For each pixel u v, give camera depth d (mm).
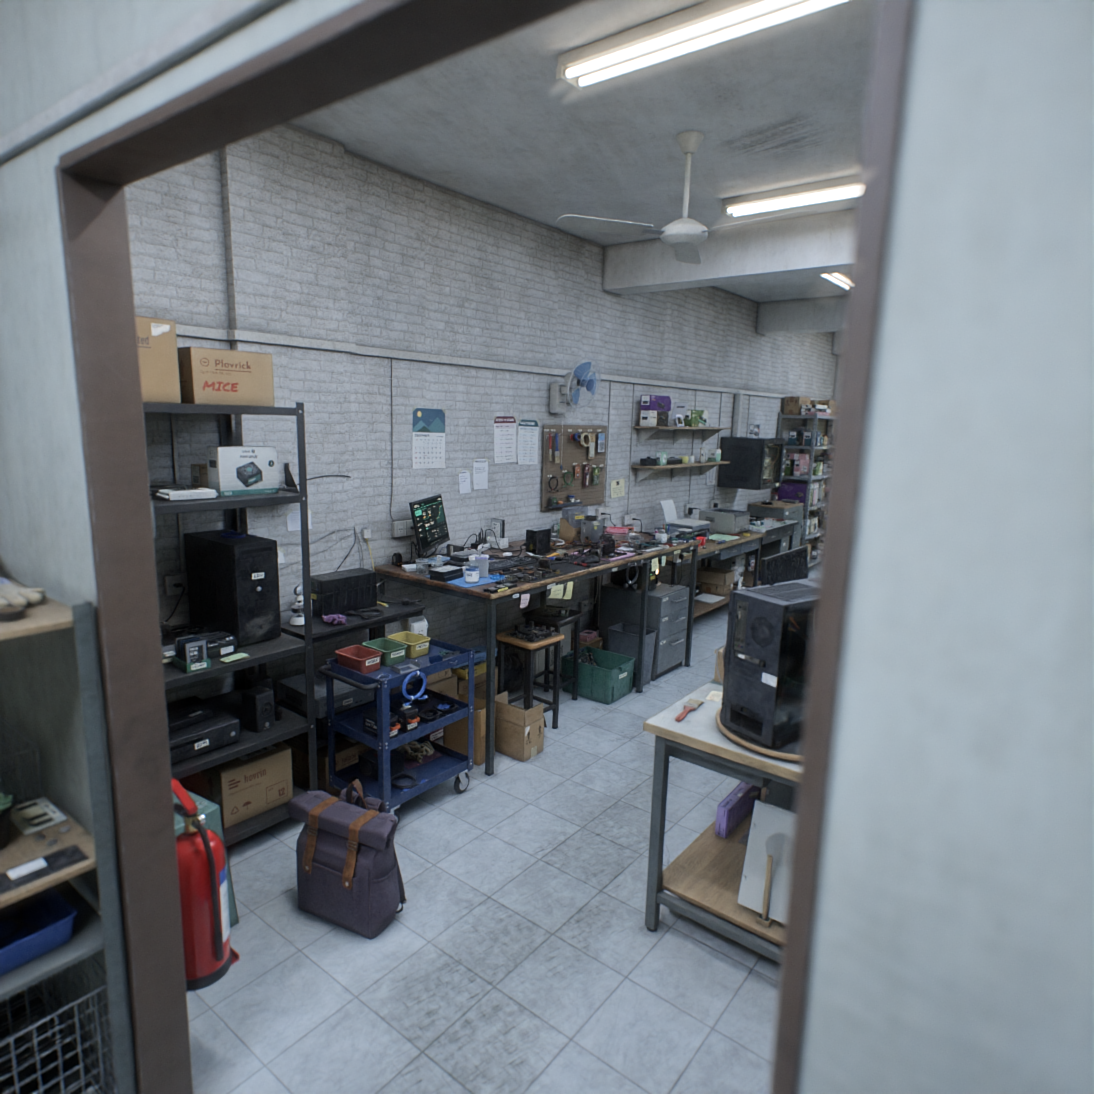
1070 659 468
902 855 550
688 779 3577
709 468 6835
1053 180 442
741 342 7233
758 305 7420
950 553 503
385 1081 1929
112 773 1552
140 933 1629
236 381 2640
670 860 2917
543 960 2365
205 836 1780
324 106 1003
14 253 1521
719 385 6973
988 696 500
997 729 499
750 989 2271
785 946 614
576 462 5238
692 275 4794
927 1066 560
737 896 2449
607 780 3544
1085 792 473
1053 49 435
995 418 476
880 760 551
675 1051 2043
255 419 3202
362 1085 1916
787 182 3718
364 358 3685
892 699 539
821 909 596
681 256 3669
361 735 2989
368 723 3045
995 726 500
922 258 490
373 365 3735
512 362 4577
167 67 1050
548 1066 1984
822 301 7028
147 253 2824
